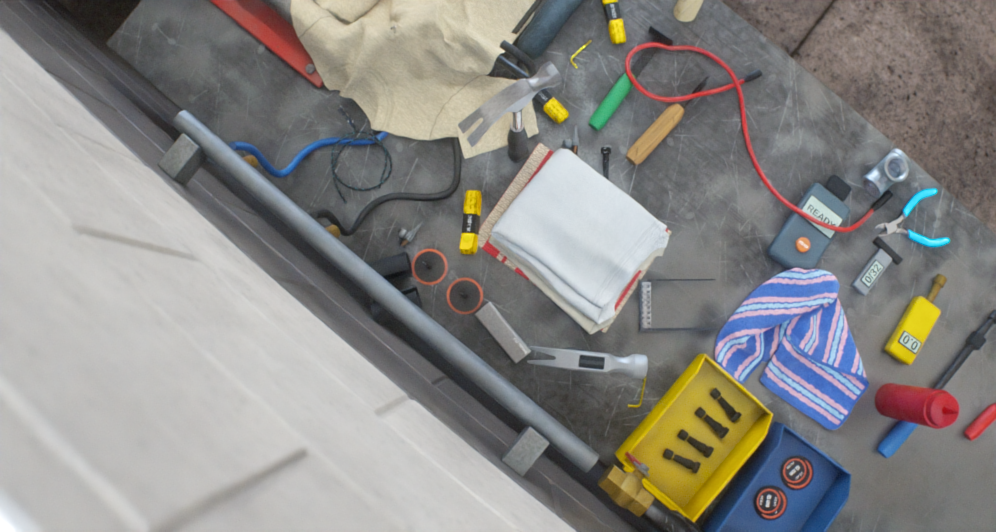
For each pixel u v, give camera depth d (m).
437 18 1.150
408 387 0.855
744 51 1.223
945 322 1.182
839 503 1.093
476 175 1.205
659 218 1.198
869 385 1.174
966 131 2.088
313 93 1.218
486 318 1.176
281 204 0.895
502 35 1.193
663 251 1.189
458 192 1.203
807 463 1.157
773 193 1.190
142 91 1.629
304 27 1.162
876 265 1.177
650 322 1.169
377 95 1.196
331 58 1.171
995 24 2.118
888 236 1.195
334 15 1.209
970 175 2.076
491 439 0.957
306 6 1.162
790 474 1.153
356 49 1.168
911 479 1.160
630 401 1.173
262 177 0.905
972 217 1.198
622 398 1.174
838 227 1.160
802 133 1.210
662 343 1.181
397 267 1.154
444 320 1.185
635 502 0.862
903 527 1.153
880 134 1.210
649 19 1.227
